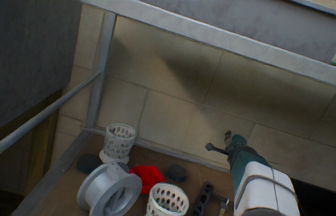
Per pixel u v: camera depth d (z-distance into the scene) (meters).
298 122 1.018
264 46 0.315
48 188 0.672
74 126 1.086
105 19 0.919
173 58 0.954
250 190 0.348
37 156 1.050
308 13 0.382
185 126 1.055
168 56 0.953
